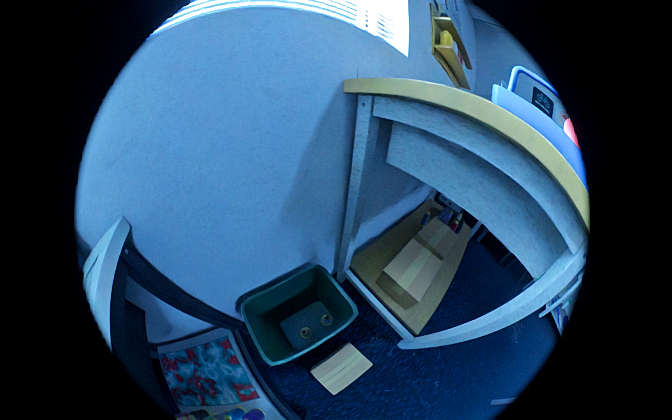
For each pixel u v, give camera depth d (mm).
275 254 416
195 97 101
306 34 116
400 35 178
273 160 257
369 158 328
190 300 246
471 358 332
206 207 216
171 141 112
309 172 326
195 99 103
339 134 308
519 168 76
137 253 117
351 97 259
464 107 95
